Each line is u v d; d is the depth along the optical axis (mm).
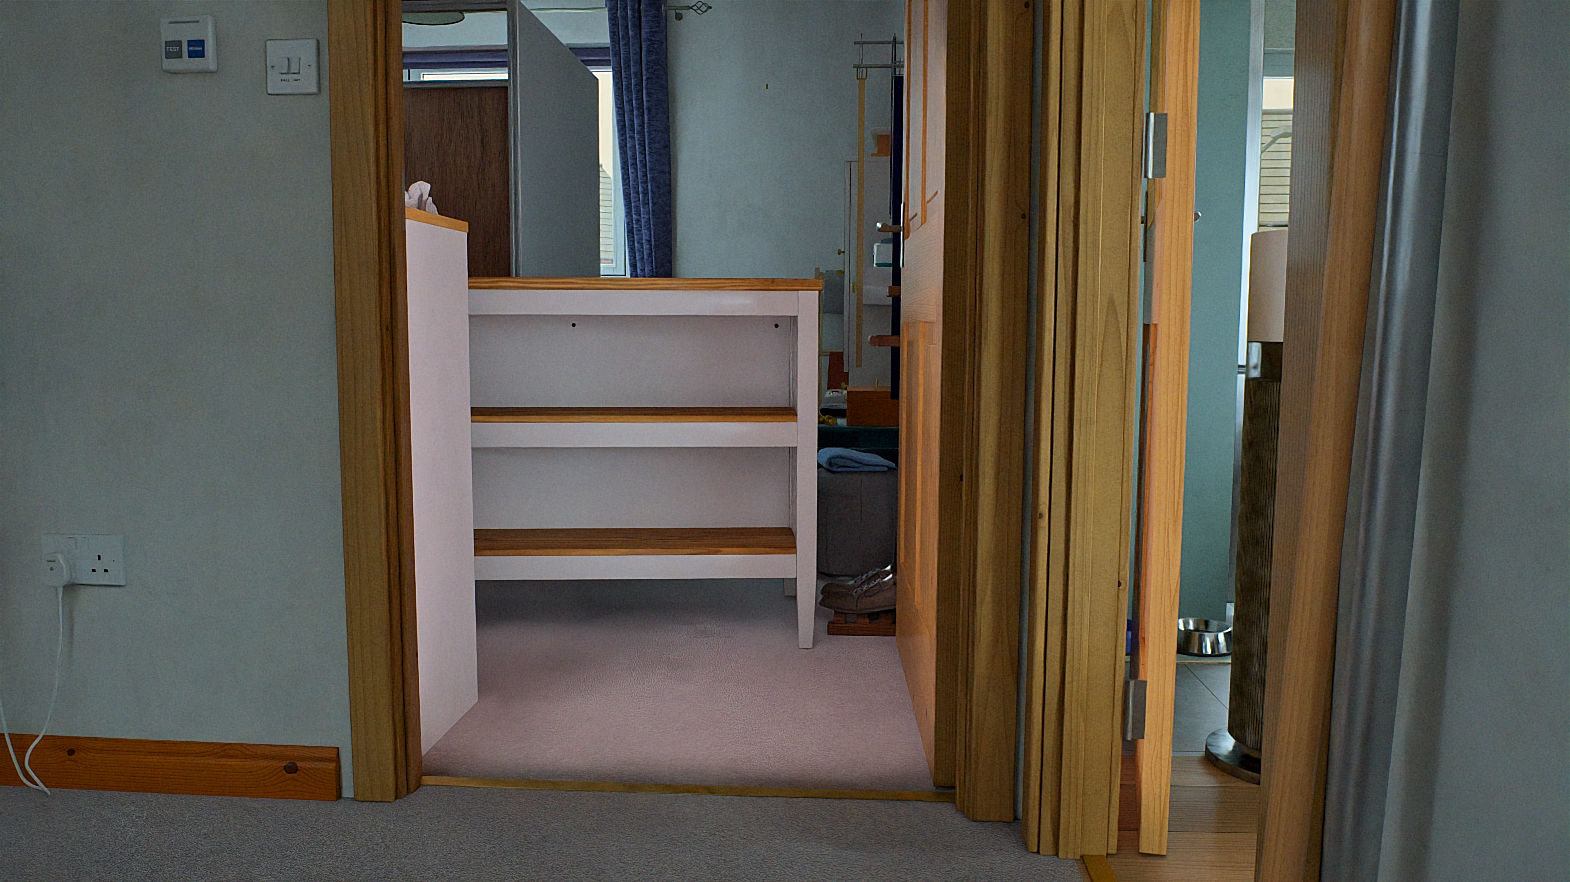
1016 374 1798
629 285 2738
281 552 1921
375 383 1862
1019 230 1775
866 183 4597
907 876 1691
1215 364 3065
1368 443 526
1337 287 606
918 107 2439
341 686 1938
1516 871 494
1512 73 504
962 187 1898
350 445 1876
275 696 1948
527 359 3037
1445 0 491
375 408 1867
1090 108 1630
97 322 1900
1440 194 501
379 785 1933
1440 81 495
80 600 1952
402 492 1924
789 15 5561
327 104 1839
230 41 1838
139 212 1876
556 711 2407
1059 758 1742
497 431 2771
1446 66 495
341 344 1859
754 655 2824
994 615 1839
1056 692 1732
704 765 2117
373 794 1936
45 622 1961
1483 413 529
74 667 1966
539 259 3866
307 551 1917
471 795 1973
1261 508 2030
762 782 2040
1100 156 1636
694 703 2464
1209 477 3097
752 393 3082
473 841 1796
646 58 5467
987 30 1750
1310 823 699
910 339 2671
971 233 1823
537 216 3833
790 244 5674
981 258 1801
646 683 2599
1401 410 511
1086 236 1649
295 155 1850
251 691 1949
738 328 3062
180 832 1810
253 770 1945
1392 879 610
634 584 3584
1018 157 1764
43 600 1957
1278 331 1983
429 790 1992
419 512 2124
